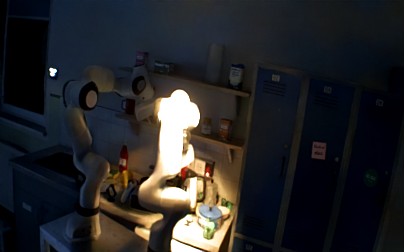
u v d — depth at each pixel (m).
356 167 1.589
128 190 1.998
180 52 2.306
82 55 2.596
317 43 1.991
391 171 1.529
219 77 2.102
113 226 1.756
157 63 2.221
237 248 1.866
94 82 1.438
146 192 1.330
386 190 1.548
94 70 1.461
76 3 2.557
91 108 1.411
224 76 2.222
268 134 1.724
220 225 1.971
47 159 2.477
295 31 2.028
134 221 1.891
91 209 1.582
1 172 3.022
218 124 2.280
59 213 2.153
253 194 1.793
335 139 1.609
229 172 2.291
